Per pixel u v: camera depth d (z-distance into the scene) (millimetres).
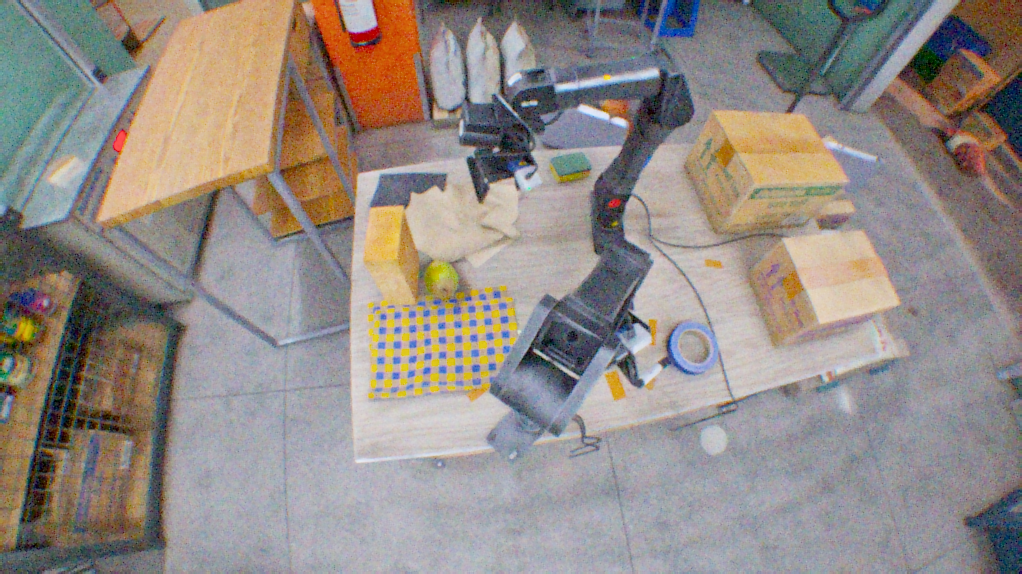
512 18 2792
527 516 1366
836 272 731
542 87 554
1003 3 2267
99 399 1232
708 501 1387
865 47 2230
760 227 957
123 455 1212
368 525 1324
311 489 1367
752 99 2481
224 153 806
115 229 760
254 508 1314
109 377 1275
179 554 1200
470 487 1407
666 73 537
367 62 1792
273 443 1432
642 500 1394
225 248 1822
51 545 1064
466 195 980
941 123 2660
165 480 1321
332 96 1638
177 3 3213
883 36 2065
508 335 826
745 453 1468
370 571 1250
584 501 1393
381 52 1759
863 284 723
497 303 856
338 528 1311
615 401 775
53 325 966
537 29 2721
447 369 792
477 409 762
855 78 2393
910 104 2733
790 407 1550
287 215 1837
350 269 1786
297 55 1128
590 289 434
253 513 1305
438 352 807
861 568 1234
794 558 1272
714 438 1489
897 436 1478
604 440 1495
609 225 919
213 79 946
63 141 1143
